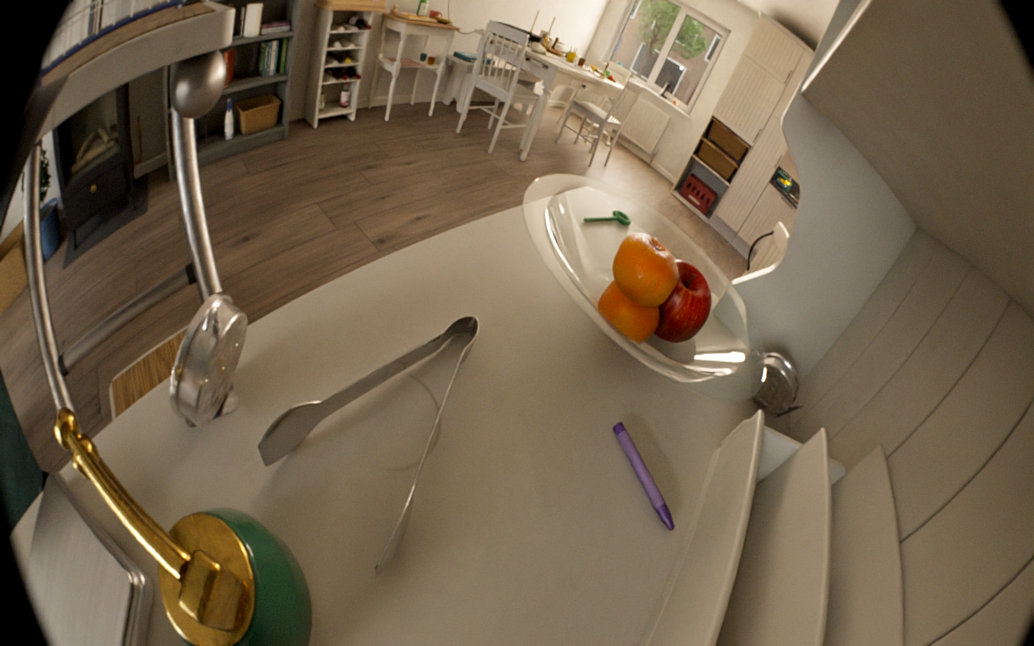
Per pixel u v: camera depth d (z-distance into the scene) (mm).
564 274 404
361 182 1739
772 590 174
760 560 211
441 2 2252
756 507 269
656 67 4022
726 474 257
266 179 1460
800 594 146
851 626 123
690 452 311
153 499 109
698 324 351
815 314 410
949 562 77
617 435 284
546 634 175
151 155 1050
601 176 3254
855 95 172
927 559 99
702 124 3940
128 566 70
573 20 3638
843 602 145
